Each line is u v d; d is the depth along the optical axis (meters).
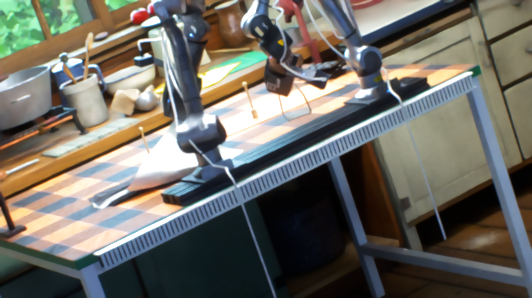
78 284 4.926
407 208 5.525
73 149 4.888
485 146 4.364
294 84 4.421
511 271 4.539
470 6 5.645
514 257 5.277
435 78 4.324
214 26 5.791
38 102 5.026
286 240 5.490
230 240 5.192
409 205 5.527
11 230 4.232
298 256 5.502
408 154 5.525
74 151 4.871
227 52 5.604
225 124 4.656
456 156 5.627
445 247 5.614
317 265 5.517
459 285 5.201
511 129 5.736
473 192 5.686
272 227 5.487
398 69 4.593
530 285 4.454
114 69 5.602
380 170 5.525
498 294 5.018
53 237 4.054
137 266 5.025
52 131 5.303
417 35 5.484
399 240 5.536
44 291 4.872
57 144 5.077
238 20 5.645
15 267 4.822
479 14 5.652
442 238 5.710
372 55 4.149
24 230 4.228
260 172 3.991
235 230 5.199
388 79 4.179
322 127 4.091
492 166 4.374
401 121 4.158
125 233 3.850
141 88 5.433
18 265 4.826
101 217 4.086
